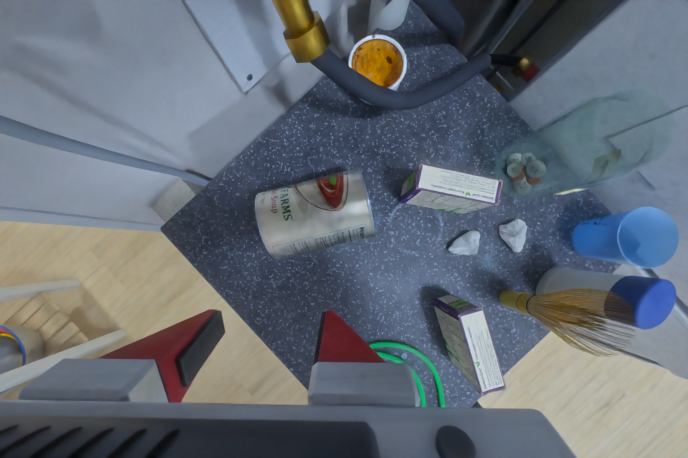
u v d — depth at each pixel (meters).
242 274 0.324
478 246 0.324
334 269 0.324
